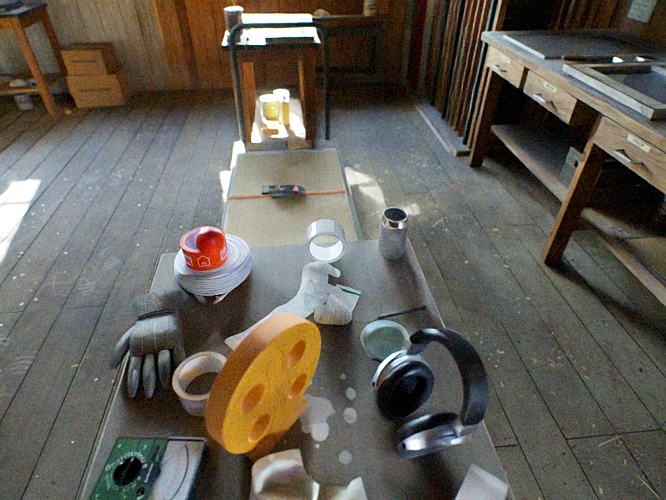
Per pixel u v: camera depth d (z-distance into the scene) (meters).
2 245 2.266
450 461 0.636
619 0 2.644
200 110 3.821
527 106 3.276
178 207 2.560
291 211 1.742
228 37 2.435
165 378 0.725
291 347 0.575
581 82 1.750
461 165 2.995
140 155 3.107
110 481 0.591
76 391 1.576
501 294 1.981
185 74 4.174
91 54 3.632
